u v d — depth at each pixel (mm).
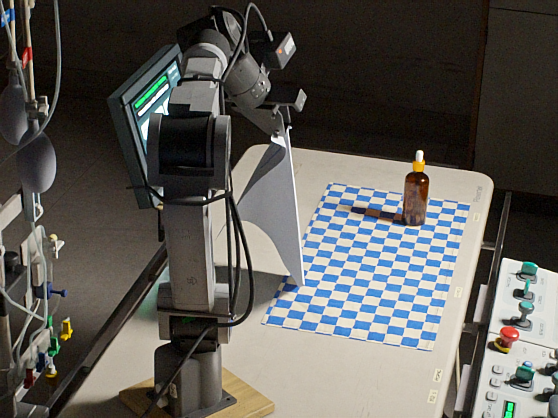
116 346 1764
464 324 1904
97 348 1813
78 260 3652
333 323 1840
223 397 1627
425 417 1632
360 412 1638
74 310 3393
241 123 4655
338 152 2474
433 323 1848
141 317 1839
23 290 1564
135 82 2063
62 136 4493
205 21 1561
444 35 4391
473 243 2089
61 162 4284
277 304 1885
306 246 2058
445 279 1971
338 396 1670
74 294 3472
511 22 3714
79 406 1628
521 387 1690
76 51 4792
